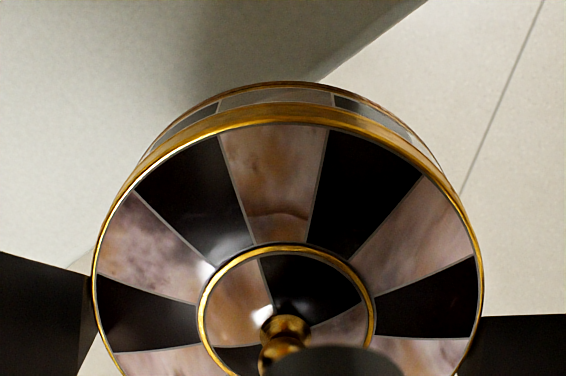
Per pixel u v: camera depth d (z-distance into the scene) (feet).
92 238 0.692
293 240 0.380
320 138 0.369
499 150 3.708
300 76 0.566
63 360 0.388
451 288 0.402
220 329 0.396
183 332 0.408
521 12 3.346
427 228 0.386
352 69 3.643
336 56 0.554
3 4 0.584
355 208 0.377
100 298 0.414
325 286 0.382
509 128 3.638
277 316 0.382
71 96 0.615
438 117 3.682
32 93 0.621
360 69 3.635
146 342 0.418
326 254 0.381
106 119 0.620
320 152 0.370
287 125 0.368
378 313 0.399
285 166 0.371
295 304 0.382
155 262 0.394
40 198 0.677
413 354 0.417
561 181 3.727
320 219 0.377
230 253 0.384
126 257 0.398
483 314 4.240
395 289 0.394
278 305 0.382
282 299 0.381
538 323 0.357
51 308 0.364
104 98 0.610
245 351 0.397
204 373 0.421
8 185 0.677
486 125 3.654
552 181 3.737
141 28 0.571
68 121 0.628
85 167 0.649
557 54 3.409
